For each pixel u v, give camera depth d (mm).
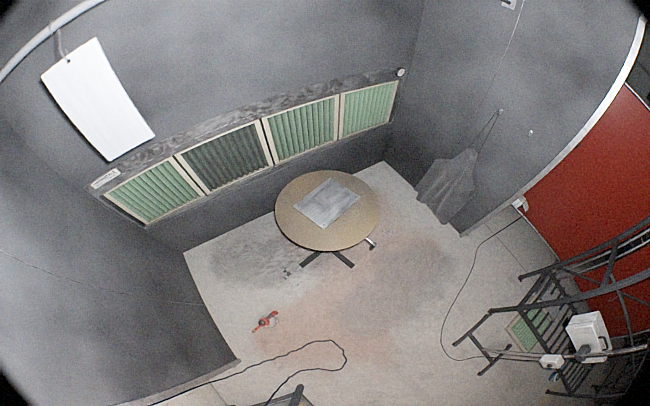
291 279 1690
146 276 1041
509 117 957
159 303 988
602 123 653
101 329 465
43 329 201
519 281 1544
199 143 1090
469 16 734
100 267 695
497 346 1222
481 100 1057
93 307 505
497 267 1653
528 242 1760
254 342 1385
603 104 407
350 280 1680
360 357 1317
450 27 883
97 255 718
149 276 1072
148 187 1123
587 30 253
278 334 1432
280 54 881
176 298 1204
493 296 1503
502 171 1187
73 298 428
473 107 1136
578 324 470
